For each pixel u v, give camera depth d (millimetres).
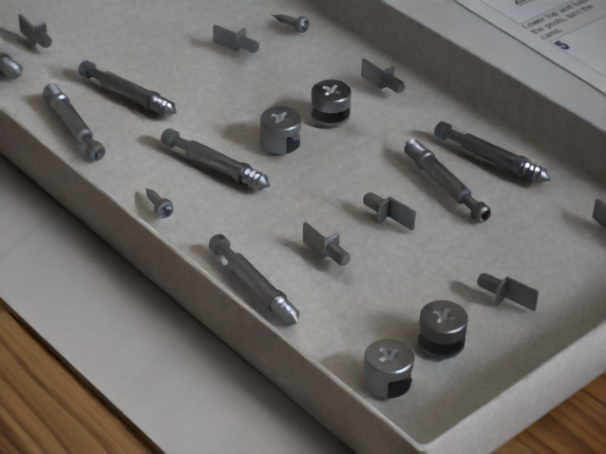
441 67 575
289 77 579
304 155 541
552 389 443
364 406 419
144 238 480
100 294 485
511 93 551
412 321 475
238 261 483
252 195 523
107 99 566
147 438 439
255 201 520
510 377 457
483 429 425
